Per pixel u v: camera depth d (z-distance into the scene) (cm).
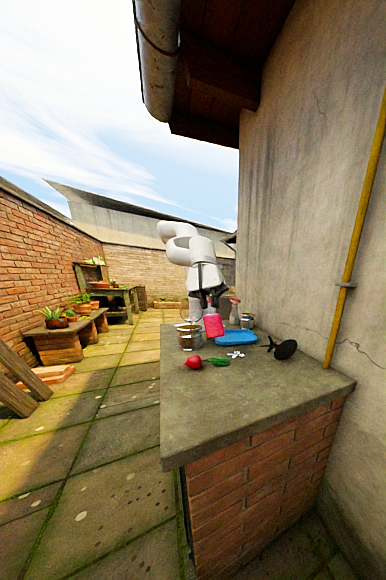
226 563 51.0
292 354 65.4
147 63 68.0
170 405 36.8
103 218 468.0
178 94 84.8
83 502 72.8
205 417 34.3
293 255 70.7
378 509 50.2
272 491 50.6
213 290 51.5
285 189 70.9
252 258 101.8
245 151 96.3
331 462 64.1
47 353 166.1
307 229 62.9
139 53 67.8
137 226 506.8
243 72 73.9
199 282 51.0
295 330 74.4
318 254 59.7
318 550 64.3
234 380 47.5
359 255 47.6
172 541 63.9
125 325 312.9
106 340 240.8
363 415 51.3
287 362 60.4
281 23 62.7
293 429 46.0
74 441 98.0
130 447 96.9
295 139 63.5
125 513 70.4
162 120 91.8
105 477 82.1
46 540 62.0
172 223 70.7
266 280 90.7
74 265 256.0
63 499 73.3
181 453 27.8
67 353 173.7
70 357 175.5
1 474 80.4
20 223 165.3
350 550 60.4
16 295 151.7
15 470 82.3
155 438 103.2
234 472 38.6
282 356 60.7
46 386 129.9
